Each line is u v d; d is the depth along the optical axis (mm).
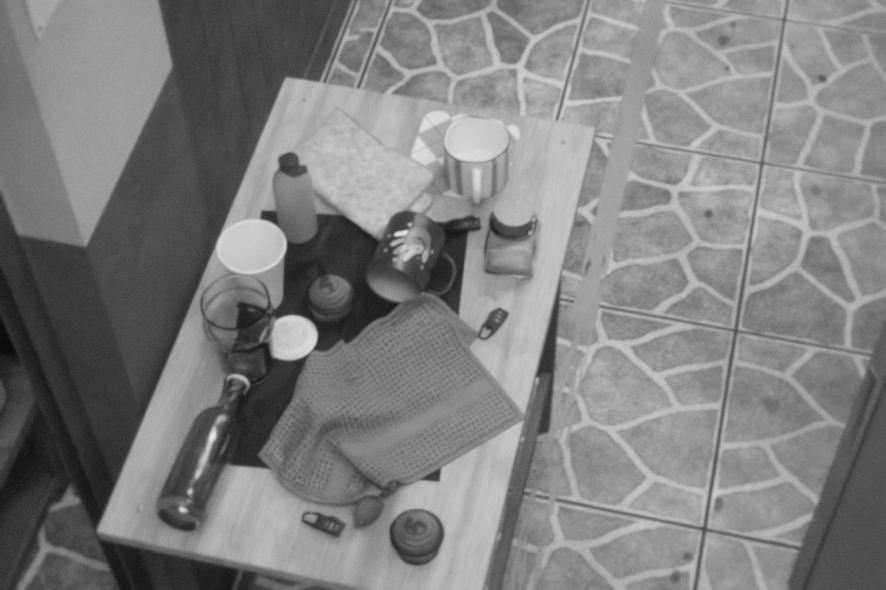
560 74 3459
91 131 1737
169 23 2482
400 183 2212
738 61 3474
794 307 3067
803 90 3417
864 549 2287
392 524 1856
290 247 2158
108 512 1914
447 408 1992
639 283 3108
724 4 3584
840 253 3145
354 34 3545
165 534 1894
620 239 3176
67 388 2027
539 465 2862
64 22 1615
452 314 2080
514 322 2075
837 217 3201
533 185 2218
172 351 2057
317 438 1927
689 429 2903
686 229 3189
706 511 2799
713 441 2886
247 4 2859
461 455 1953
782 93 3413
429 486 1928
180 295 2148
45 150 1650
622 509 2805
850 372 2973
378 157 2244
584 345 3020
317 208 2199
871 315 3052
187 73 2607
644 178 3273
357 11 3590
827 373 2972
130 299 1957
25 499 2757
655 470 2852
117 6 1745
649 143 3331
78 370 2020
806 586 2617
